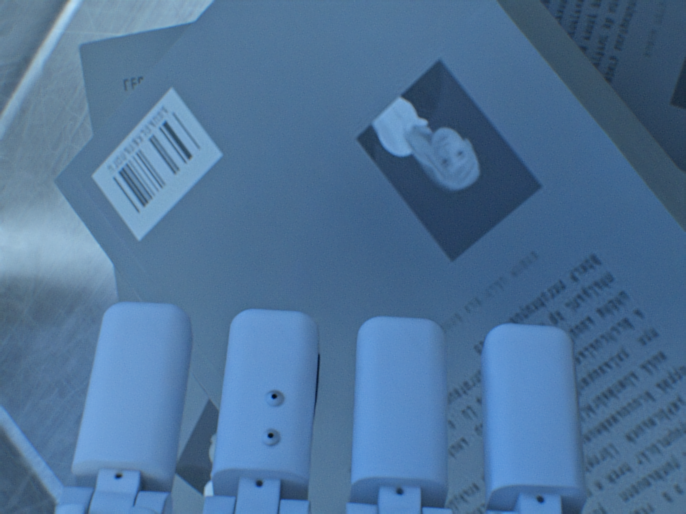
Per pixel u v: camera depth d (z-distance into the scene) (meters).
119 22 0.418
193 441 0.312
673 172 0.239
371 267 0.246
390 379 0.176
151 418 0.170
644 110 0.295
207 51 0.254
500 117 0.227
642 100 0.295
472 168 0.232
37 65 0.437
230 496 0.173
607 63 0.298
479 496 0.244
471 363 0.239
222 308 0.264
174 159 0.263
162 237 0.268
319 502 0.262
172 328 0.180
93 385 0.174
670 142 0.293
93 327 0.429
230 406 0.172
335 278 0.250
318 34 0.242
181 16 0.404
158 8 0.409
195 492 0.315
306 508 0.164
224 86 0.254
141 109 0.265
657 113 0.293
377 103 0.238
